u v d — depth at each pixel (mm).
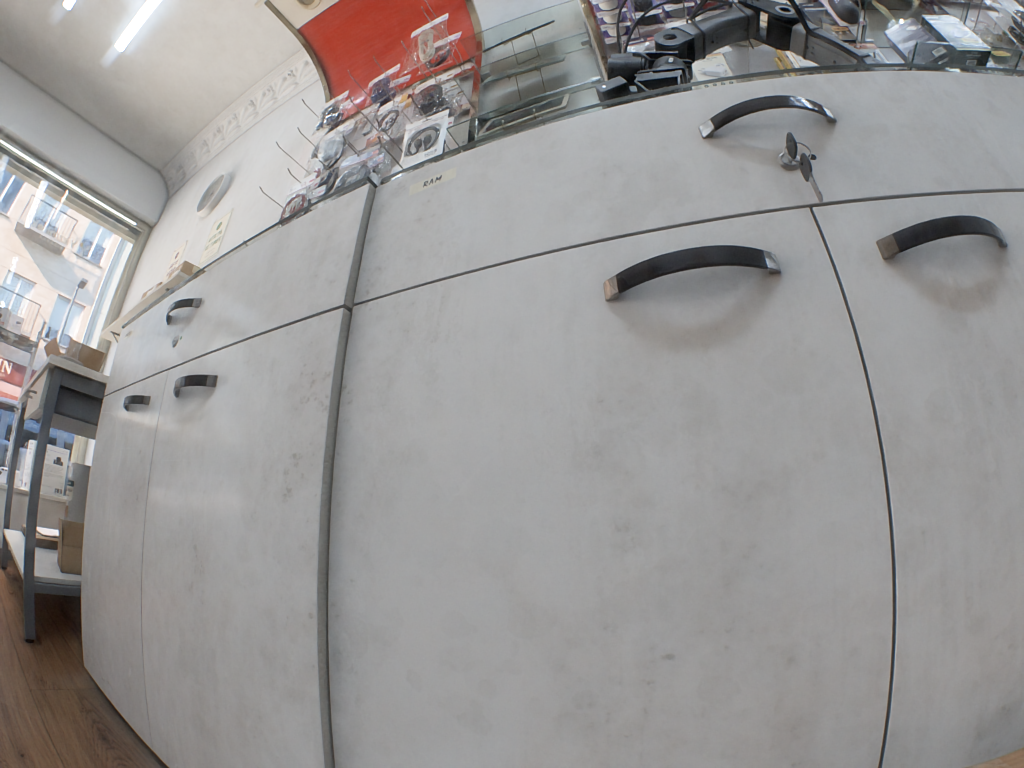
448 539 355
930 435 222
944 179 253
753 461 278
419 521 371
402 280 473
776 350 293
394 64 1480
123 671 513
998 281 213
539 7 1373
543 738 268
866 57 435
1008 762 75
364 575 377
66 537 907
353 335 478
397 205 523
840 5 634
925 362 236
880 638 197
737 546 264
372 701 331
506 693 292
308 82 2056
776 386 286
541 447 348
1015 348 197
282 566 407
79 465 1185
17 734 276
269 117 2167
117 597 573
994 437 194
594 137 429
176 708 424
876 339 259
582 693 271
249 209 1750
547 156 446
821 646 215
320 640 366
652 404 322
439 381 408
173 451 578
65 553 891
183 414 592
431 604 342
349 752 320
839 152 308
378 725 320
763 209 328
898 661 184
